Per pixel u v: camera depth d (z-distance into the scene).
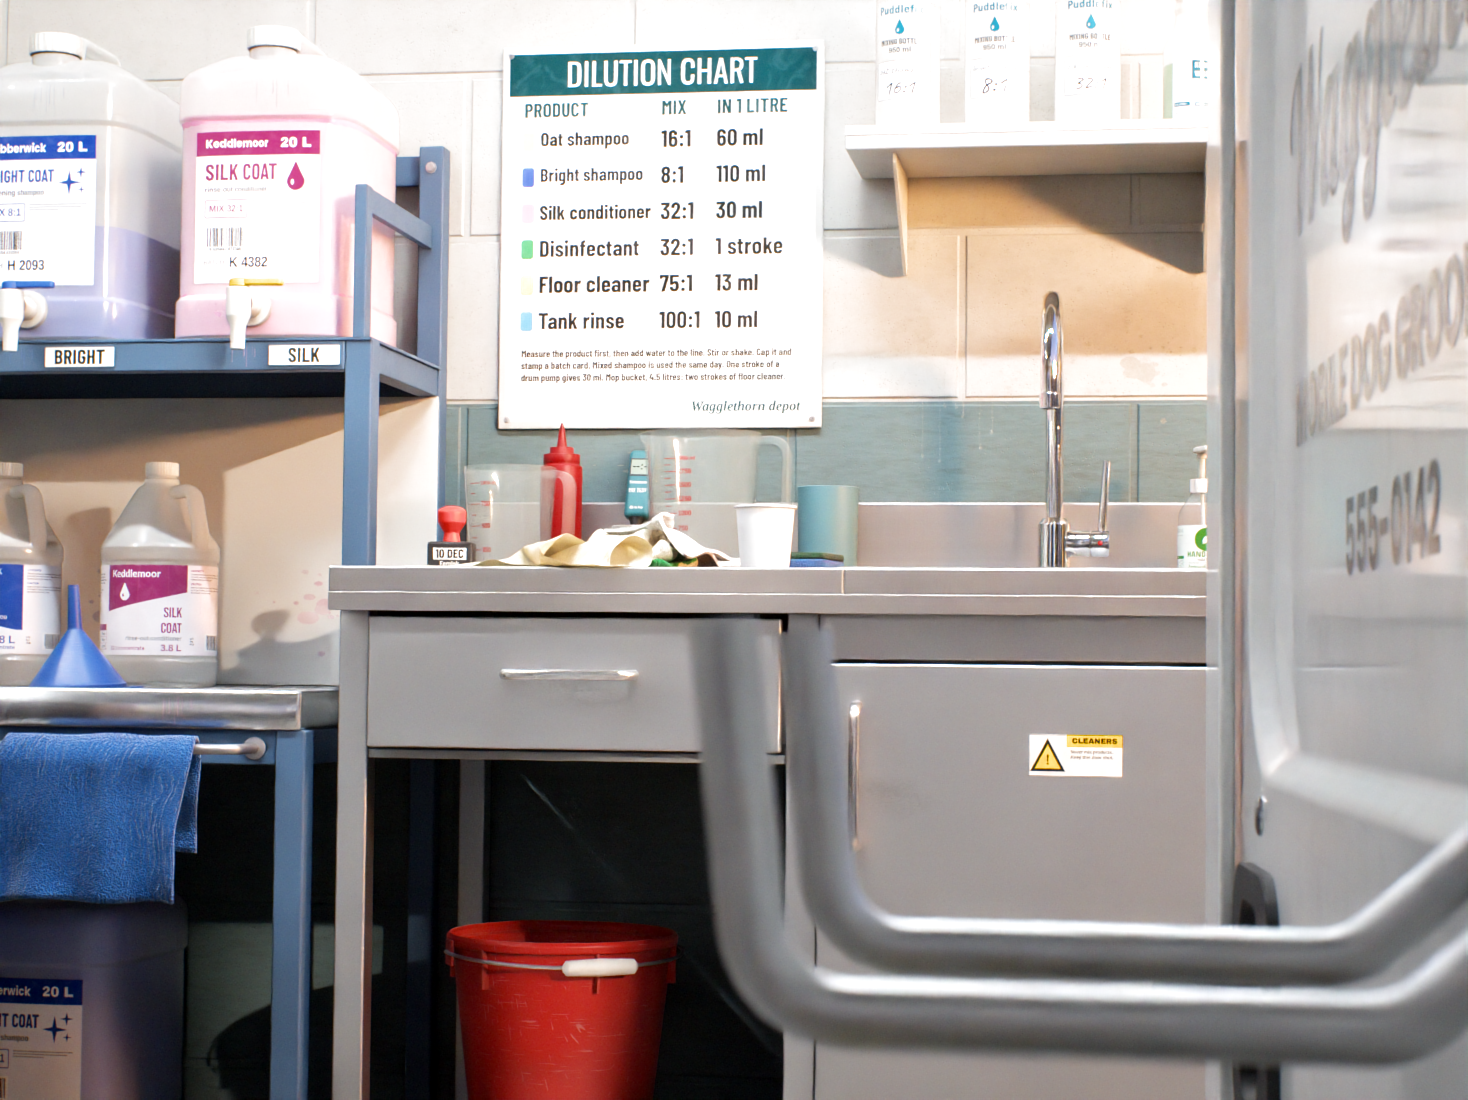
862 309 3.469
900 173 3.360
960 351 3.449
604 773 3.494
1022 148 3.261
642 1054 3.087
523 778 3.511
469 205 3.562
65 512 3.576
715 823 0.365
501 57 3.563
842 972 2.822
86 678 3.029
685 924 3.467
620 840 3.486
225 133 3.257
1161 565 3.376
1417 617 0.905
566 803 3.500
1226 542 1.350
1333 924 1.023
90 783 2.895
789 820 2.854
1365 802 0.962
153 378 3.576
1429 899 0.436
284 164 3.243
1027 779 2.801
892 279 3.465
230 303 3.169
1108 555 3.303
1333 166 1.109
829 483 3.465
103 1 3.656
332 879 3.545
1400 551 0.937
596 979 3.027
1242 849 1.343
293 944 2.929
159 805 2.878
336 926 2.928
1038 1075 2.785
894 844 2.820
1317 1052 0.351
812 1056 2.838
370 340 3.193
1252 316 1.324
